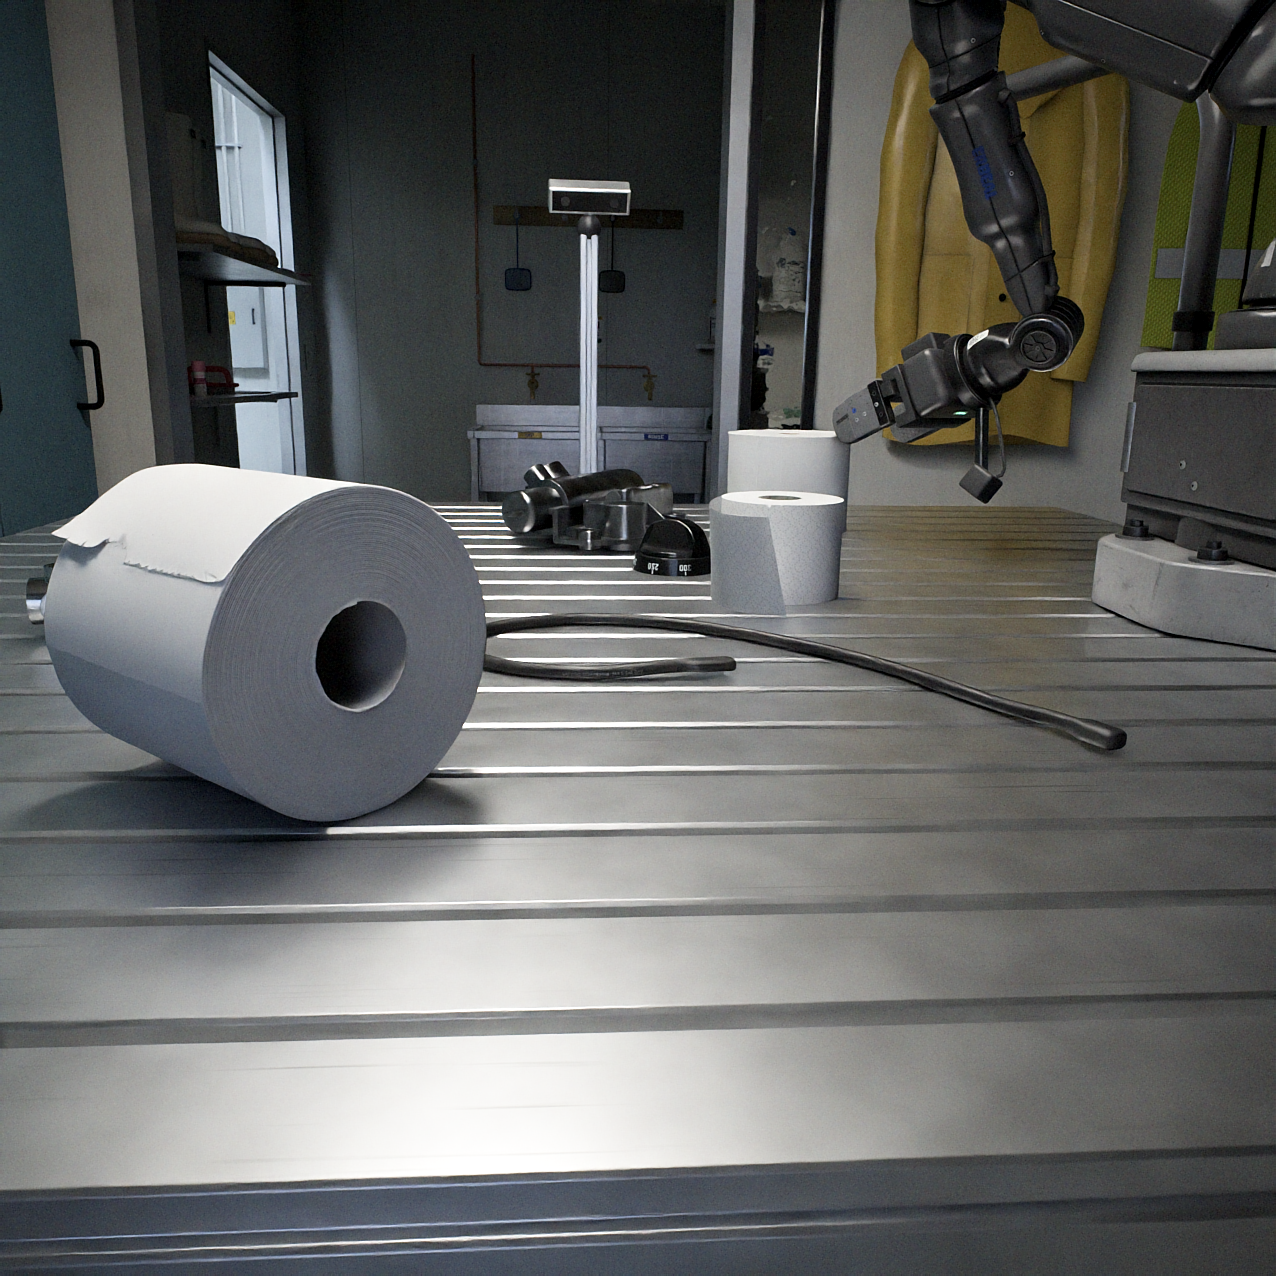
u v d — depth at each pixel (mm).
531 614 708
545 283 5130
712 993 279
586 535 936
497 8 4826
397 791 396
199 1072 244
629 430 5253
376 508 367
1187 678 581
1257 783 431
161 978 281
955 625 695
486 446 4842
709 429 5157
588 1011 271
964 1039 261
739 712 510
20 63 1495
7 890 327
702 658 567
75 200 1826
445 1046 255
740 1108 235
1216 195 855
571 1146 223
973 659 616
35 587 614
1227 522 677
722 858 356
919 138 1814
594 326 1211
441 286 5102
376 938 303
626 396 5286
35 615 615
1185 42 670
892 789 418
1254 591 641
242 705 339
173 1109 232
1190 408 711
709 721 496
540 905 325
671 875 344
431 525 387
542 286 5132
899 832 389
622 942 303
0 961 288
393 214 5009
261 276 3369
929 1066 251
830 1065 251
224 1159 218
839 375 1984
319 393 5186
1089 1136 228
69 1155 218
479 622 414
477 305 5113
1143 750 467
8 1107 232
